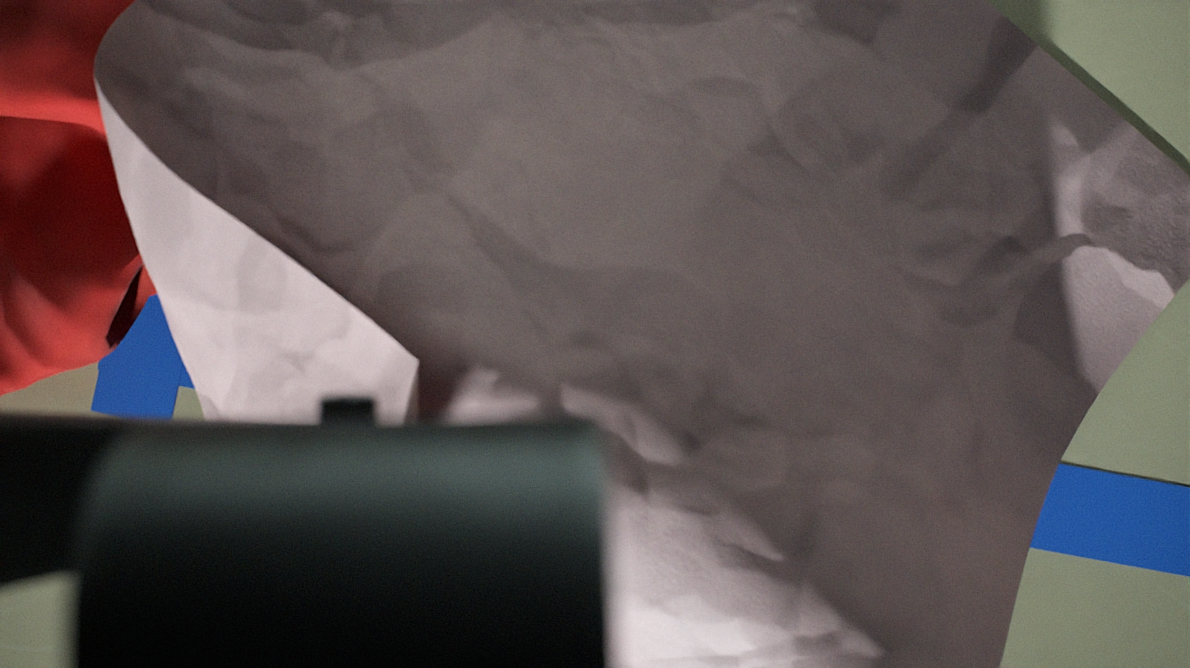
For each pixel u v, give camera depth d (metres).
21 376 0.168
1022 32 0.182
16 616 0.186
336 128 0.161
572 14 0.173
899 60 0.181
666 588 0.137
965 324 0.171
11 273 0.171
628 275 0.147
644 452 0.136
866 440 0.150
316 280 0.124
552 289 0.142
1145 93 0.182
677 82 0.171
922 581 0.140
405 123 0.159
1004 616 0.143
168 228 0.132
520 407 0.134
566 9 0.174
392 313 0.140
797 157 0.171
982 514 0.154
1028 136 0.181
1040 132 0.181
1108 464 0.179
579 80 0.166
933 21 0.182
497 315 0.138
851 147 0.175
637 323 0.143
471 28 0.171
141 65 0.152
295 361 0.132
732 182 0.164
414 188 0.150
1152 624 0.177
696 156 0.165
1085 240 0.180
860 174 0.174
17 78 0.156
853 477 0.145
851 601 0.135
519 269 0.143
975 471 0.158
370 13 0.172
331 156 0.158
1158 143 0.181
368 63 0.167
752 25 0.178
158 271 0.140
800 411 0.147
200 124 0.163
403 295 0.140
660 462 0.136
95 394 0.187
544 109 0.162
